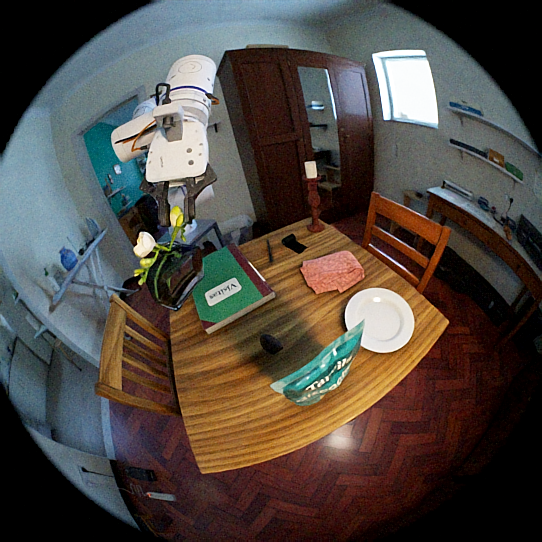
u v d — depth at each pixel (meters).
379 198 0.618
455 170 0.885
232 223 2.184
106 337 0.353
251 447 0.243
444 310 0.977
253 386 0.349
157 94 0.169
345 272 0.506
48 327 0.610
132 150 0.205
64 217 0.988
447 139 0.781
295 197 1.717
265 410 0.304
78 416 0.618
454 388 0.555
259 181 1.505
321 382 0.207
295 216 1.850
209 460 0.218
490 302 0.693
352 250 0.609
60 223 0.922
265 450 0.236
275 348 0.371
